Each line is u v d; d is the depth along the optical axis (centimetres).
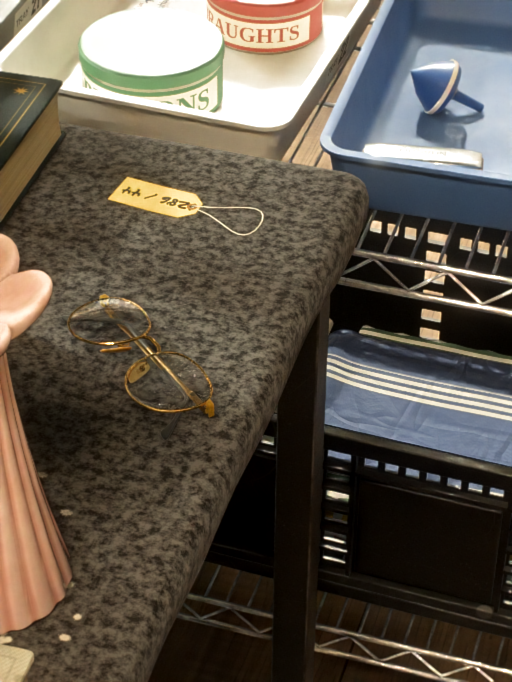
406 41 165.4
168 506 94.7
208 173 120.8
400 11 163.2
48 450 98.2
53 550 88.2
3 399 81.9
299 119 150.5
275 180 120.1
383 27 157.1
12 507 84.7
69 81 159.6
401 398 180.3
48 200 117.9
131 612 88.6
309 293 110.6
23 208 117.1
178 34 154.6
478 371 183.8
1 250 81.9
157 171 120.9
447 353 186.4
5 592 86.3
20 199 117.6
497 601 162.8
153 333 106.6
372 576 167.3
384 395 180.6
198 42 153.5
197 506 94.9
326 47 165.0
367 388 181.4
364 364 184.4
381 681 182.8
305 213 117.0
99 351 105.2
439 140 152.2
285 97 157.7
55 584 88.4
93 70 150.8
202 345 105.7
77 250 113.4
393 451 155.9
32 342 105.8
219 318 107.9
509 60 163.4
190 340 106.1
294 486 134.2
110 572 90.8
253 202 118.0
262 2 160.6
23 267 111.9
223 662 184.6
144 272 111.6
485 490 156.3
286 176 120.6
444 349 188.0
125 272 111.5
